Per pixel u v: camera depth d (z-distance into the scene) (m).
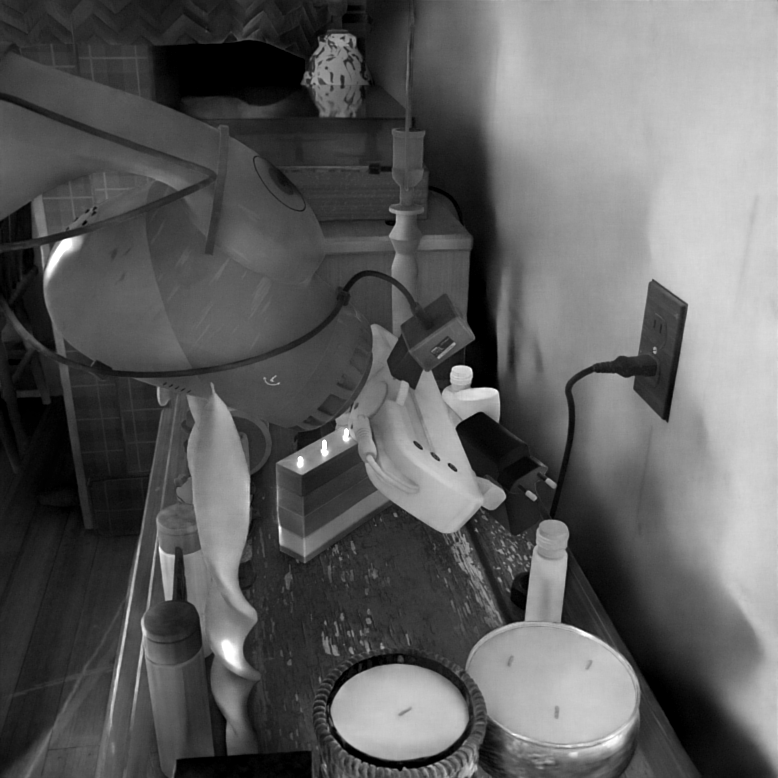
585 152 0.958
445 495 0.560
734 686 0.706
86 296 0.505
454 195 1.577
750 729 0.685
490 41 1.298
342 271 1.203
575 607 0.784
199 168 0.472
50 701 1.645
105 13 1.611
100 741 1.561
